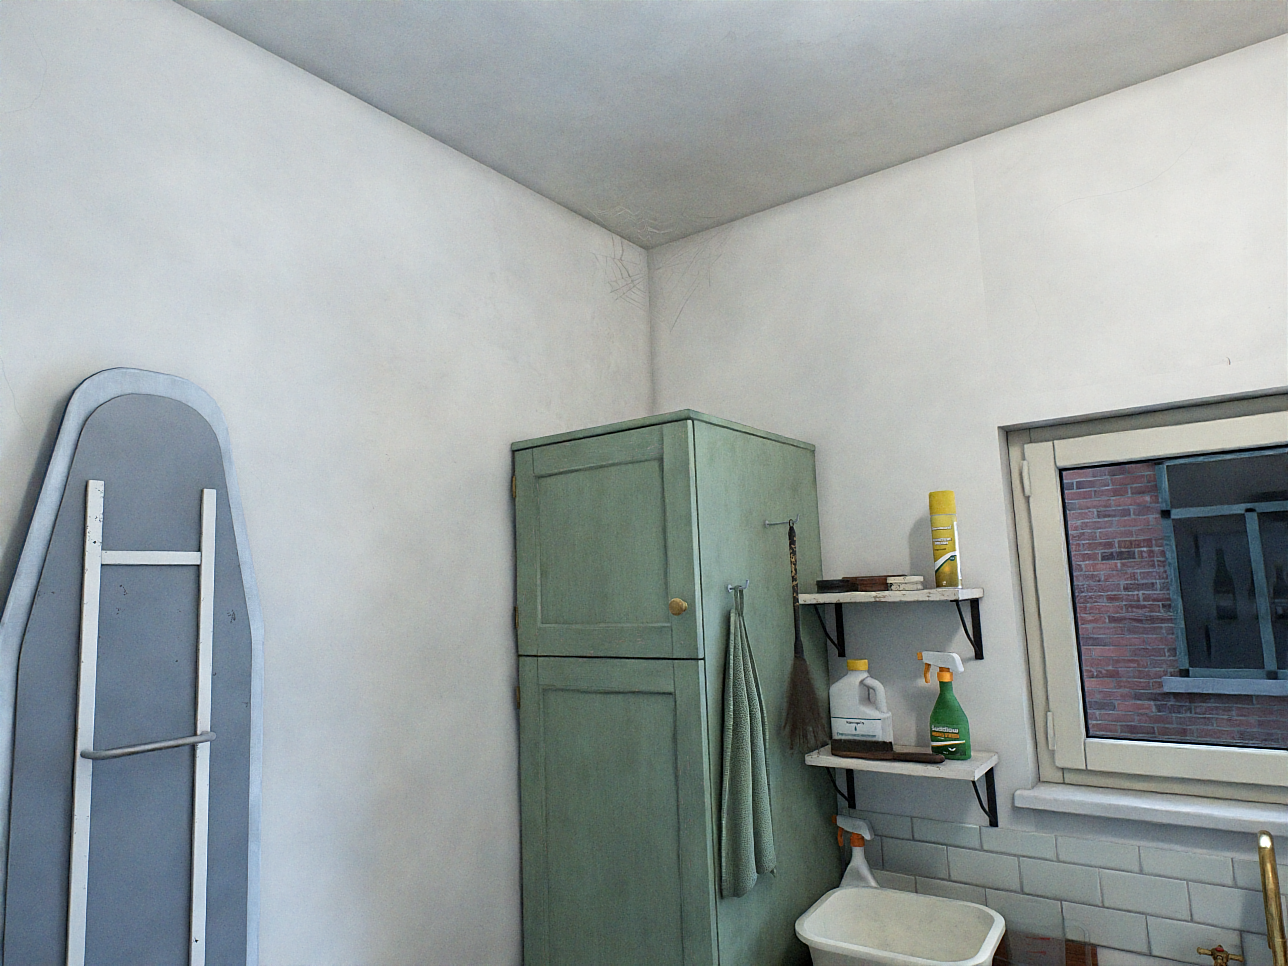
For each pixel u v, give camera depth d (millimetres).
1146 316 1683
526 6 1429
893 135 1891
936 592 1697
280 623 1420
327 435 1534
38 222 1187
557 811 1753
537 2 1421
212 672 1273
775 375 2186
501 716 1810
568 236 2182
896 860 1893
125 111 1301
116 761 1154
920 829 1867
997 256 1869
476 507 1816
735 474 1752
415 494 1684
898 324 1995
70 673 1120
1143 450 1722
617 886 1645
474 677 1760
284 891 1376
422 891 1596
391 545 1623
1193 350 1630
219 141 1422
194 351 1350
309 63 1557
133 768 1170
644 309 2438
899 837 1895
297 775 1416
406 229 1738
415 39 1502
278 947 1357
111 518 1182
